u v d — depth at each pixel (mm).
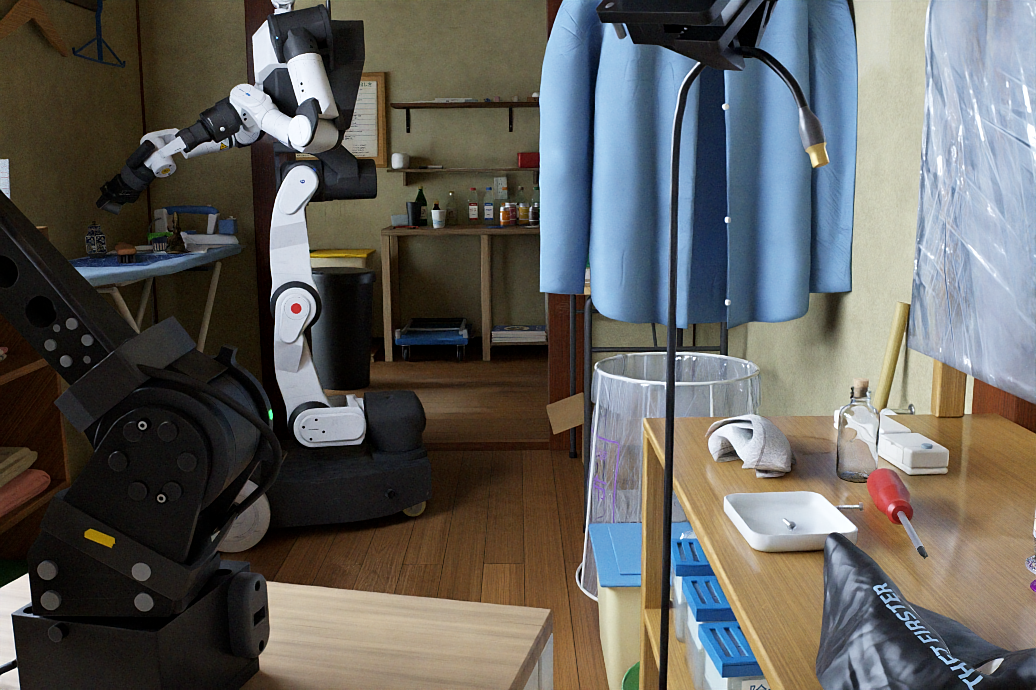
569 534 2870
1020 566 789
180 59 3488
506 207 5506
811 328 2201
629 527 2183
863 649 585
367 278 4703
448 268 5840
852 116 1898
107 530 497
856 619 606
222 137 2687
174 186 3562
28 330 507
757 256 1983
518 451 3719
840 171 1924
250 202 3574
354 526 2948
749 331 2796
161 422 490
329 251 5567
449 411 4343
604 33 1896
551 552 2736
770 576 779
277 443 533
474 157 5735
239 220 3584
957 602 726
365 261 5408
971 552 820
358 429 2952
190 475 494
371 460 3007
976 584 757
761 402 2664
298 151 2824
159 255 2871
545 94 1911
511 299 5873
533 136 5717
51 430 2203
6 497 1979
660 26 533
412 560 2687
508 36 5623
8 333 2166
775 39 1884
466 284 5856
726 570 792
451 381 4956
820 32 1901
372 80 5646
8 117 2569
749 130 1917
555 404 3519
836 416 1212
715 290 2040
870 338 1828
